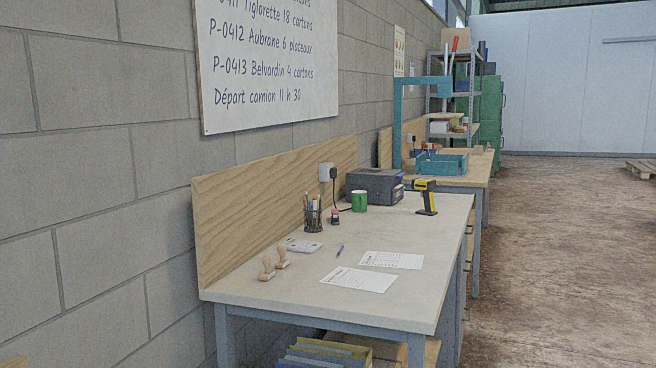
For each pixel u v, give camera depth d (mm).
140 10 1250
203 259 1425
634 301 3393
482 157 4429
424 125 5213
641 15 9655
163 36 1336
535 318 3152
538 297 3465
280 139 2059
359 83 3121
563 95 10367
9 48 936
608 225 5239
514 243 4674
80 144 1095
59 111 1041
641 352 2751
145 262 1312
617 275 3856
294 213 2036
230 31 1621
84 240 1119
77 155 1089
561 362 2651
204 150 1541
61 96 1044
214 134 1589
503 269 4006
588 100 10227
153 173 1323
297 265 1627
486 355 2722
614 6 9776
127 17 1210
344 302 1335
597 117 10230
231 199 1554
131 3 1221
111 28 1164
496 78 7979
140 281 1298
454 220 2156
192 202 1393
